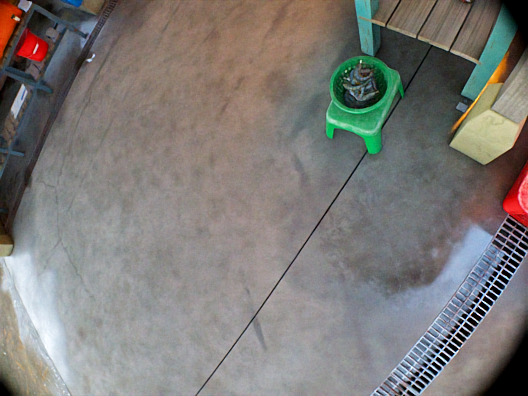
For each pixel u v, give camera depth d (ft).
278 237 4.307
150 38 6.318
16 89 9.647
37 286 7.149
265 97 4.741
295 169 4.334
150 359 5.084
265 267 4.335
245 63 5.019
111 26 7.171
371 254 3.699
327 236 3.988
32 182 7.927
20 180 8.345
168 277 5.134
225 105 5.086
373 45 3.753
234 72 5.099
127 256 5.672
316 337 3.855
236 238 4.624
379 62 3.036
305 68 4.487
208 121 5.209
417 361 3.260
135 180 5.854
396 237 3.591
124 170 6.051
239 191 4.718
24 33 7.120
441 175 3.442
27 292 7.386
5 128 8.119
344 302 3.763
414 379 3.471
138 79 6.277
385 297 3.544
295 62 4.580
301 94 4.458
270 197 4.455
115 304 5.665
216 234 4.803
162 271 5.215
